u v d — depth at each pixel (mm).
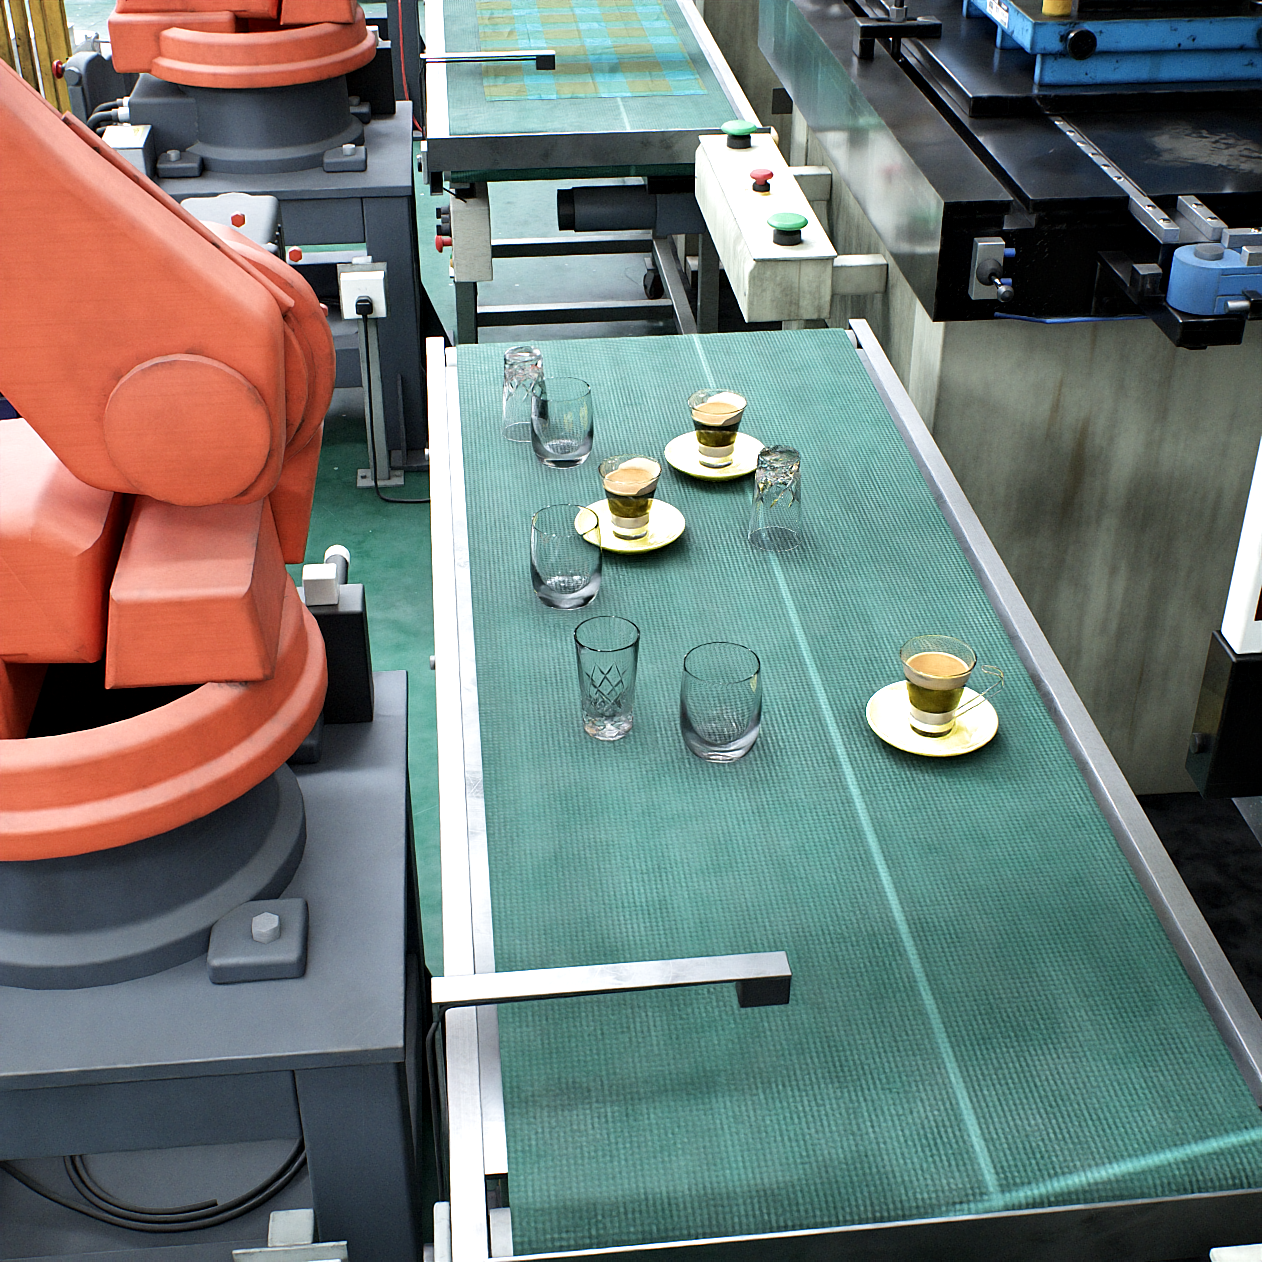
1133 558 2667
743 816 1561
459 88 3506
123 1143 1649
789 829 1546
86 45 5653
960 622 1831
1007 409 2511
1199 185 2265
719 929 1437
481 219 3415
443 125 3322
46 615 1572
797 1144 1249
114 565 1671
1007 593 1887
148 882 1660
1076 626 2723
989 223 2232
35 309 1443
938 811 1567
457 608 1869
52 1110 1617
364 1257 1761
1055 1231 1184
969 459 2548
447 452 2169
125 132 3628
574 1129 1261
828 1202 1207
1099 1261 1206
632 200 3480
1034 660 1779
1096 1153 1241
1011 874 1495
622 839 1534
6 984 1665
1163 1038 1334
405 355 3830
